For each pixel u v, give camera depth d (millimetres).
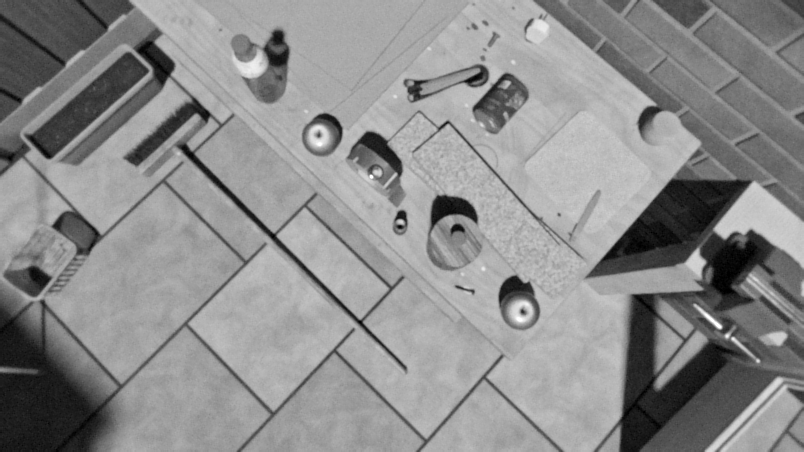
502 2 1091
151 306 1804
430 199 1012
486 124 1022
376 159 907
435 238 881
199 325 1796
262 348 1786
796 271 928
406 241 996
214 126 1925
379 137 1032
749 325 900
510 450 1744
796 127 863
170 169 1893
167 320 1797
